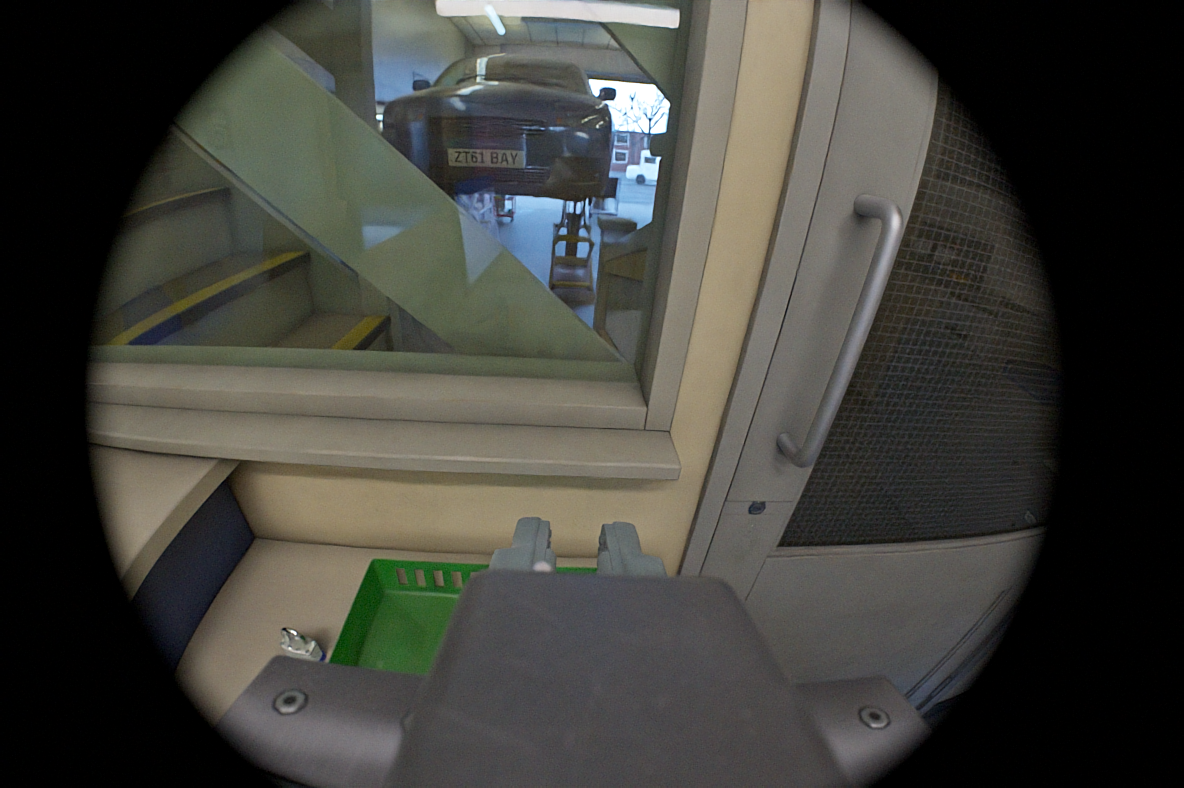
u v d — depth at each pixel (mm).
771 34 308
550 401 486
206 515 495
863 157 359
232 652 442
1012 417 545
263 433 450
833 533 653
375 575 518
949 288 446
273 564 559
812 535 653
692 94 347
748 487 564
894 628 806
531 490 557
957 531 670
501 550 113
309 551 586
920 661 912
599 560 115
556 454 454
